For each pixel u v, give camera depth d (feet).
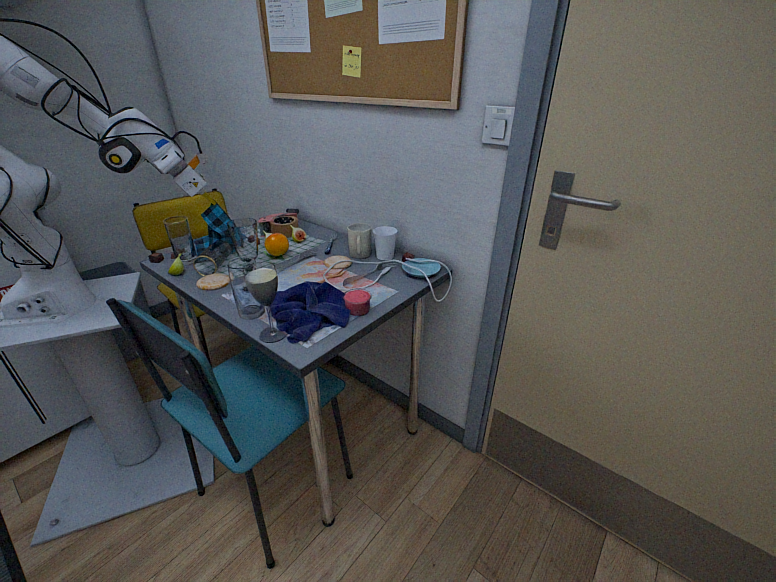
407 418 5.191
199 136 6.084
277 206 5.444
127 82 5.795
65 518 3.946
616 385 3.239
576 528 3.941
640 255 2.744
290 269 3.807
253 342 2.834
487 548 3.767
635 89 2.403
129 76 5.790
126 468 4.453
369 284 3.510
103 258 6.294
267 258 4.035
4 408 4.251
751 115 2.125
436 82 3.179
